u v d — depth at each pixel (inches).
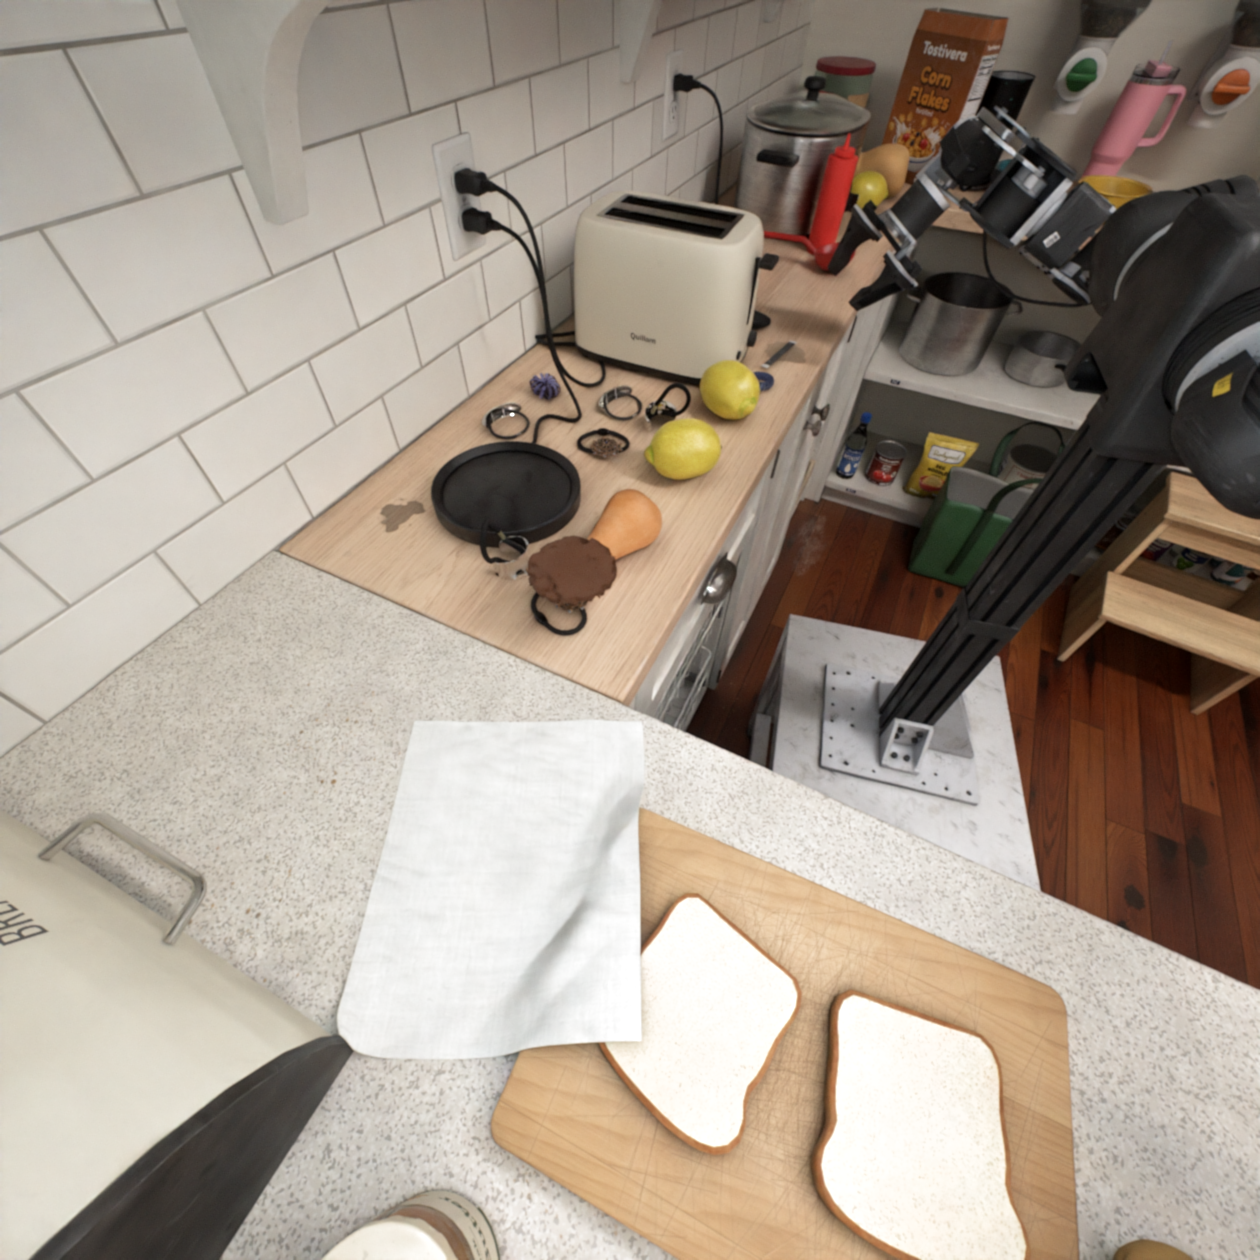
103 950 13.72
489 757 20.42
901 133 59.56
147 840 16.38
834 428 76.57
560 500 28.14
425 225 27.52
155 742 20.55
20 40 14.97
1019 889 18.25
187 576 23.38
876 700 42.19
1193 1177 14.39
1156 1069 15.63
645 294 33.02
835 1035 14.66
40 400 17.58
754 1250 12.75
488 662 22.96
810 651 45.26
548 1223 13.53
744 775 20.30
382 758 20.36
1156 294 19.38
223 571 24.67
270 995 15.49
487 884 17.81
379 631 23.77
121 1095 10.93
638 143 41.32
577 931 16.30
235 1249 13.22
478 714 21.52
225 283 20.82
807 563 77.51
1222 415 15.78
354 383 27.09
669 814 19.38
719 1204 13.16
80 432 18.68
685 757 20.66
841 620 71.58
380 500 28.74
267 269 21.91
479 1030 15.58
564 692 22.20
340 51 21.58
